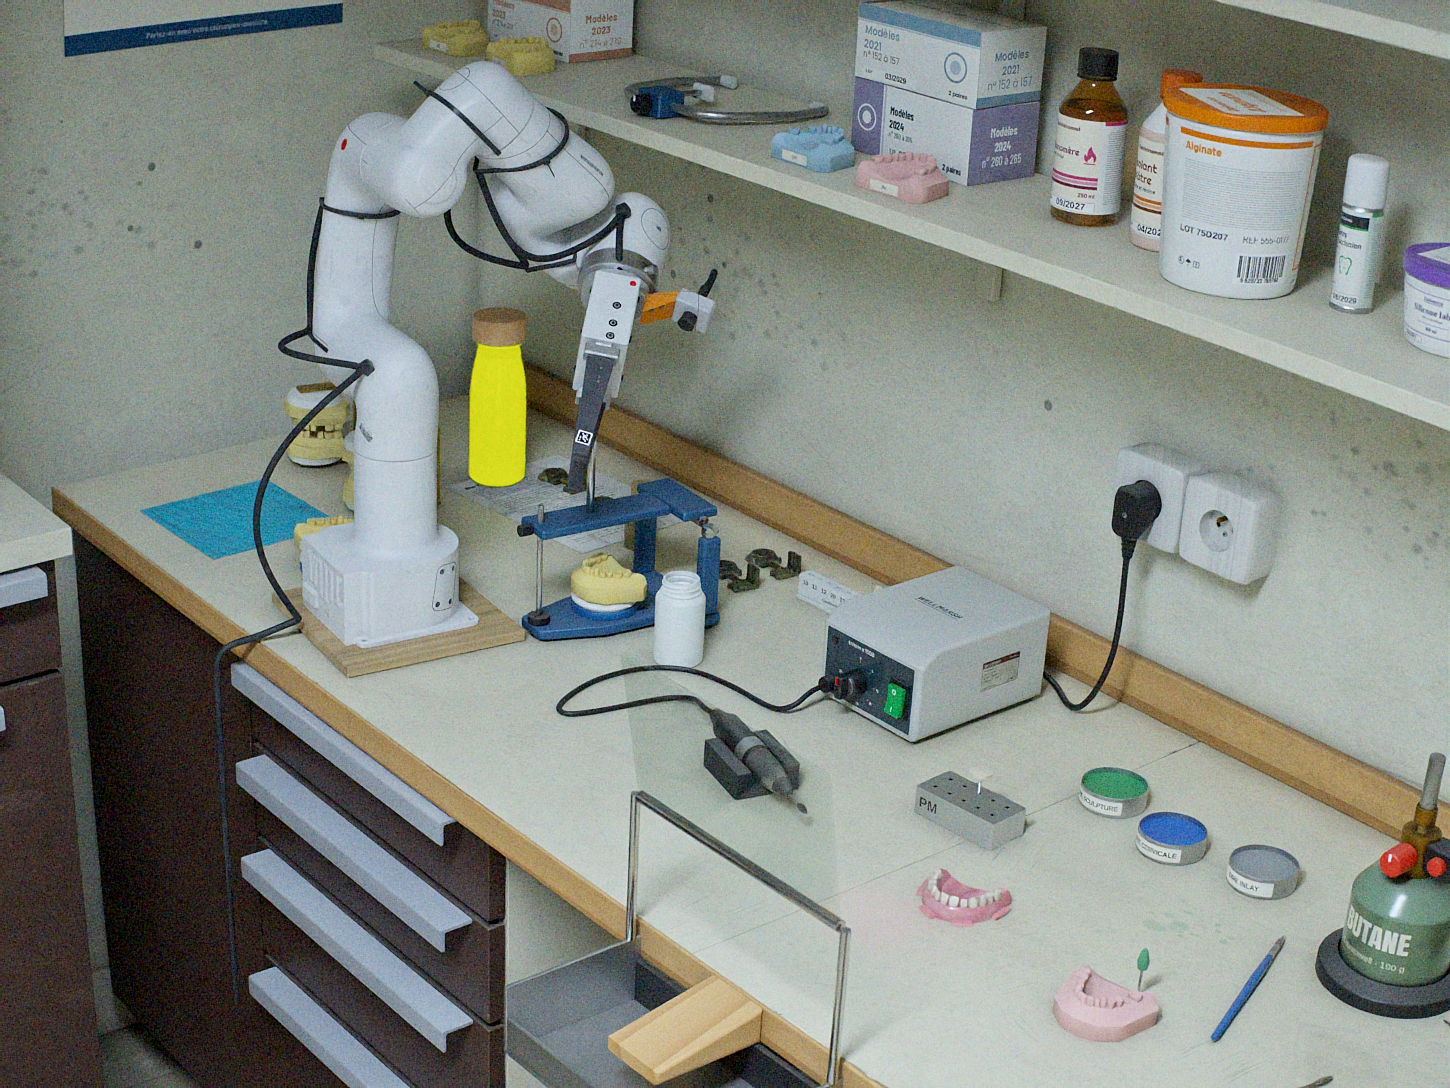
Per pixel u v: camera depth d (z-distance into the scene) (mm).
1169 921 1851
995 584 2220
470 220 2901
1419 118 1821
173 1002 2698
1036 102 2097
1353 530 1971
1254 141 1738
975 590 2205
